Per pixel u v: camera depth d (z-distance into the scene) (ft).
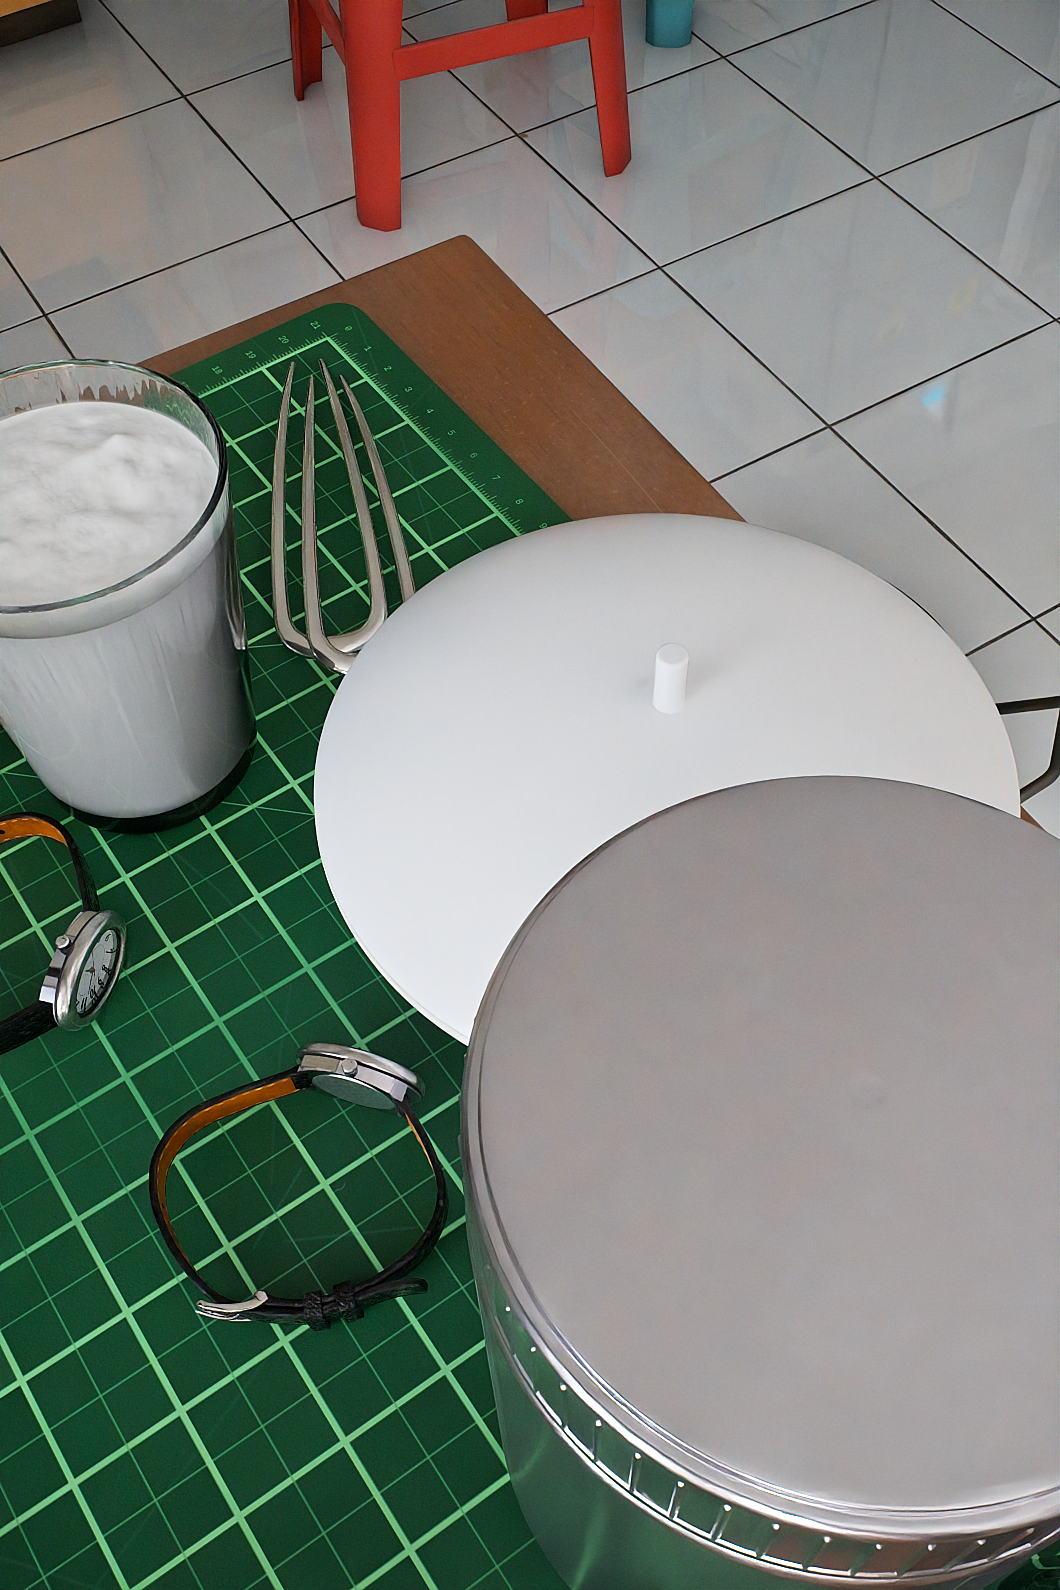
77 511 1.159
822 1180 0.615
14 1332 1.116
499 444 1.633
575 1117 0.633
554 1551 0.940
